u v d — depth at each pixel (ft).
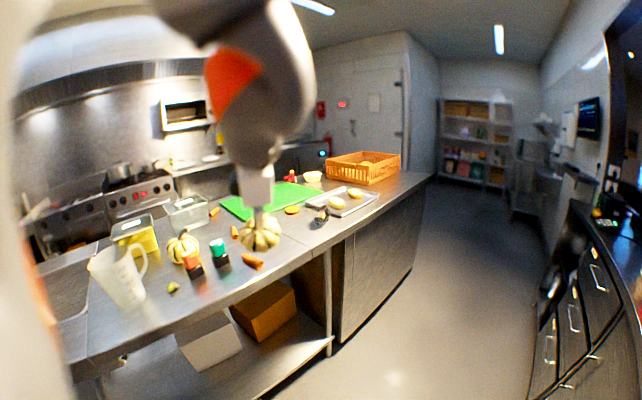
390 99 9.830
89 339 0.900
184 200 2.810
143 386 2.073
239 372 2.740
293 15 7.177
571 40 2.384
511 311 3.738
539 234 6.528
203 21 0.451
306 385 3.124
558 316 1.929
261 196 1.439
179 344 2.386
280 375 2.741
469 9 4.875
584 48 1.798
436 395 2.528
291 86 0.772
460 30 6.911
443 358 3.229
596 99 1.770
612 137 1.533
